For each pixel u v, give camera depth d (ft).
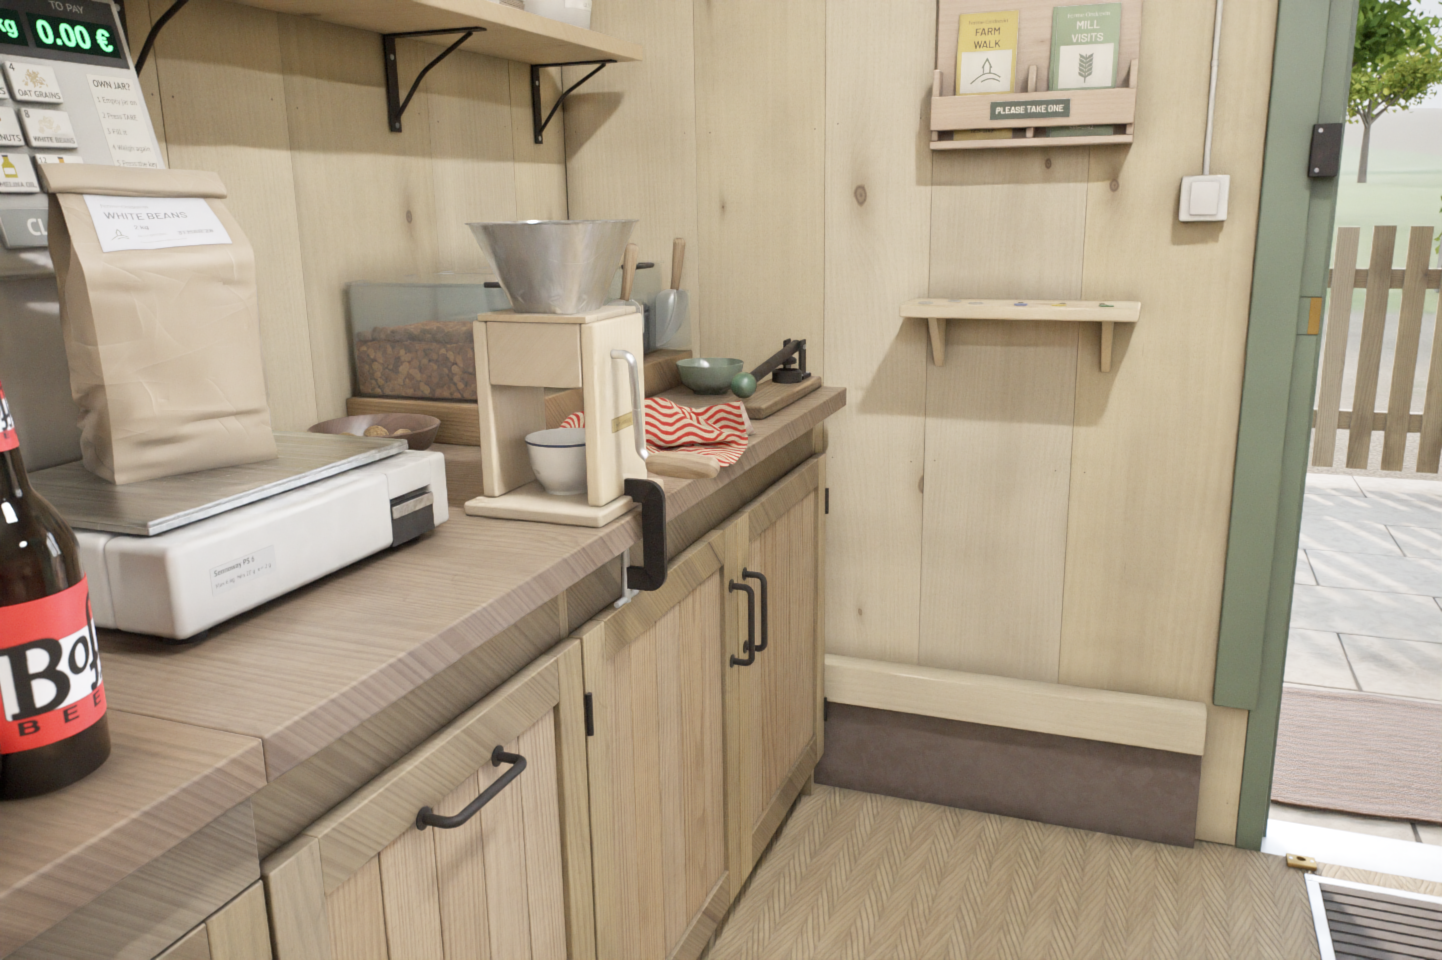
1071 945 5.970
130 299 3.192
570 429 4.371
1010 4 6.192
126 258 3.187
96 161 3.709
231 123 4.746
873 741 7.442
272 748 2.443
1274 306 6.052
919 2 6.397
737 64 6.851
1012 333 6.626
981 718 7.046
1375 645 9.876
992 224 6.528
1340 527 13.367
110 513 2.944
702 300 7.280
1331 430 15.352
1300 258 5.957
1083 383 6.545
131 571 2.844
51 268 3.506
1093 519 6.700
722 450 5.125
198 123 4.585
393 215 5.789
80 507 3.009
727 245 7.135
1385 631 10.188
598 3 7.080
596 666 4.182
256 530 3.048
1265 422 6.197
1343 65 5.735
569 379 3.930
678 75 6.999
